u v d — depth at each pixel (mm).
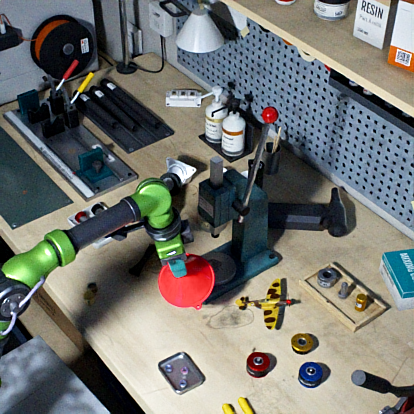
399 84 1417
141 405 1571
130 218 1321
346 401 1552
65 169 2072
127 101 2300
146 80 2436
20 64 2521
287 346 1654
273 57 2018
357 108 1837
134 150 2158
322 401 1551
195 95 2324
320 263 1842
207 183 1621
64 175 2053
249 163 1898
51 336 2552
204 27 1921
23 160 2118
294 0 1643
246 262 1810
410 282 1716
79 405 1666
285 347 1651
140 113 2260
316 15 1613
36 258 1228
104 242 1867
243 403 1526
